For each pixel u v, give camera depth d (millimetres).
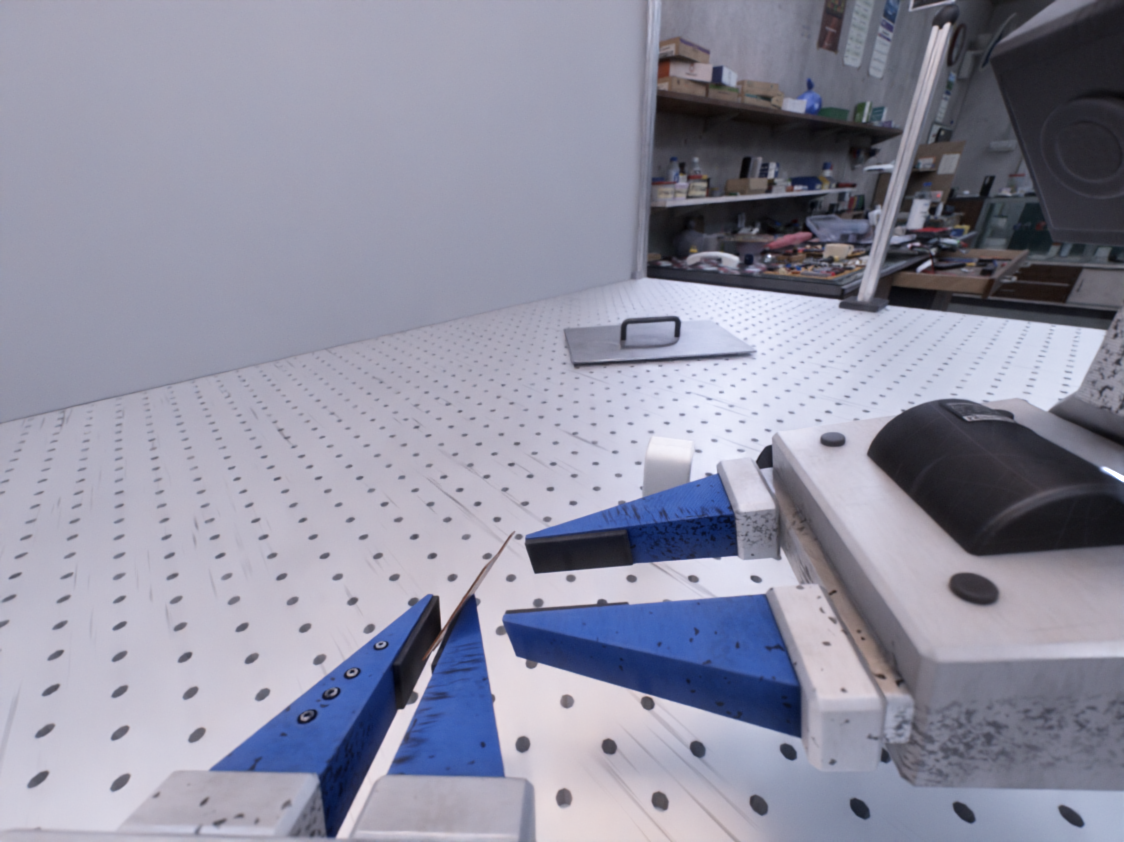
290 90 565
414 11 627
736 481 132
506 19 715
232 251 579
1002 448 86
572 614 106
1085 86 75
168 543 300
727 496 131
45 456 419
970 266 2067
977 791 160
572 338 659
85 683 212
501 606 242
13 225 454
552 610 109
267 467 384
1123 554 75
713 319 750
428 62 660
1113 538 76
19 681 215
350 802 87
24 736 192
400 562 275
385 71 627
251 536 303
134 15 462
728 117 2044
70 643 233
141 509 336
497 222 823
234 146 547
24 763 182
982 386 466
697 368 549
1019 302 3934
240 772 76
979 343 585
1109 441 99
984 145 4788
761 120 2317
